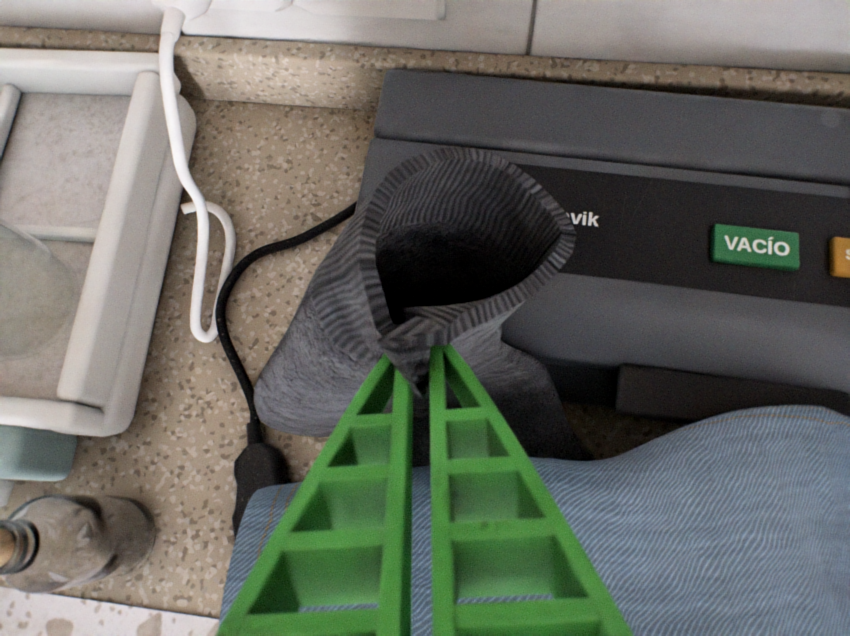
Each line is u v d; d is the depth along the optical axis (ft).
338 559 0.322
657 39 1.068
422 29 1.112
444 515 0.328
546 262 0.504
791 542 0.728
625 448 1.062
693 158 0.961
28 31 1.220
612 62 1.115
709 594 0.693
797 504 0.762
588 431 1.074
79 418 0.934
